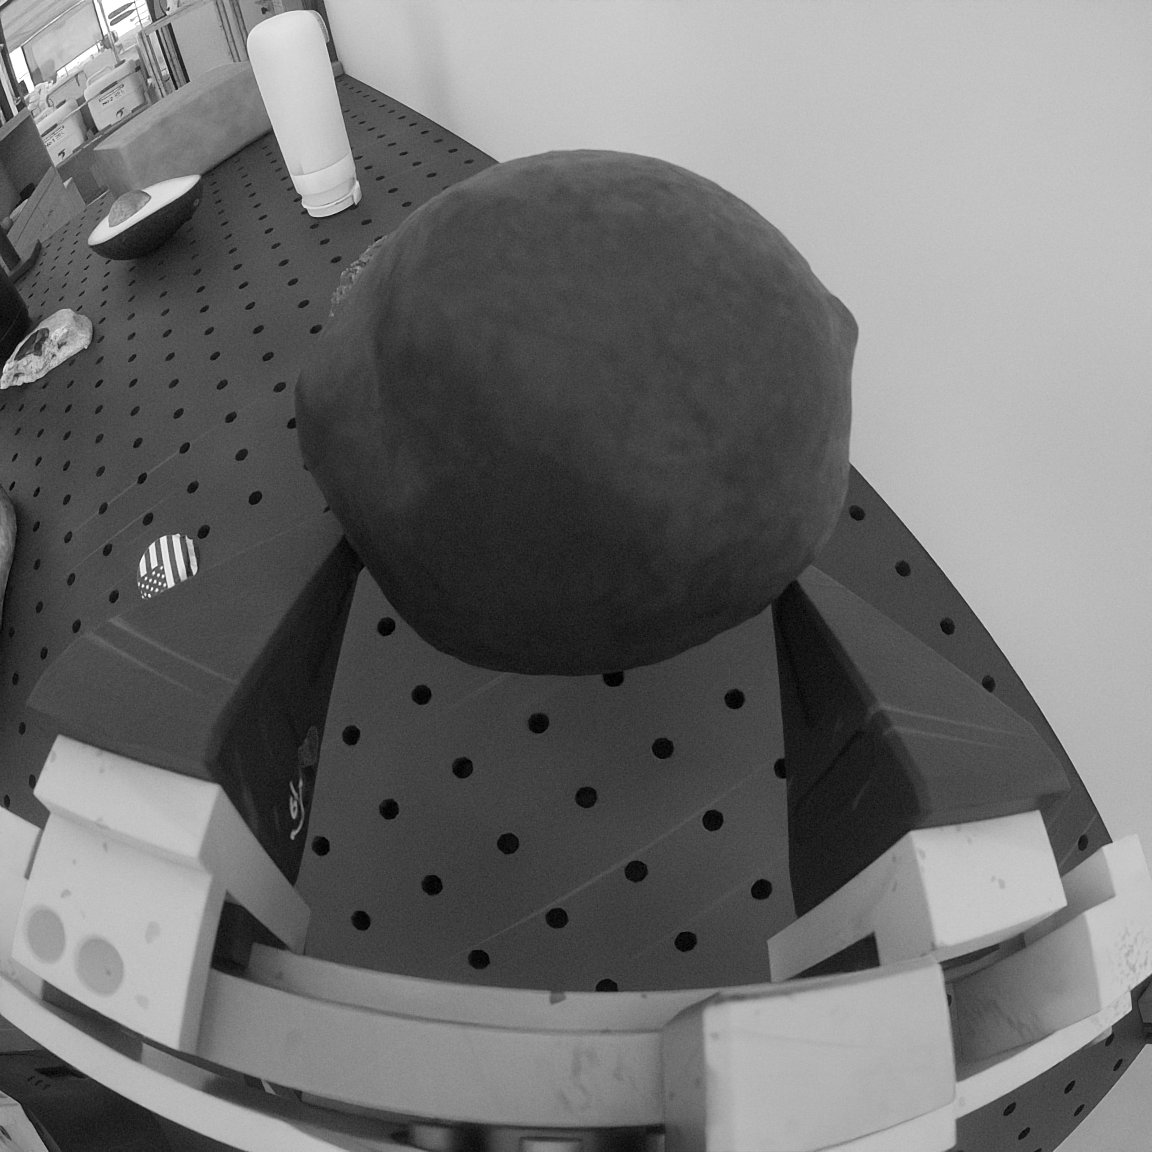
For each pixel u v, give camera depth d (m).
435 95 0.319
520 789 0.165
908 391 0.161
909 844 0.053
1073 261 0.086
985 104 0.079
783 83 0.125
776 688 0.174
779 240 0.063
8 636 0.191
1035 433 0.124
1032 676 0.161
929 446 0.165
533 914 0.149
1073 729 0.148
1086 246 0.080
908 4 0.073
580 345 0.053
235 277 0.279
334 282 0.265
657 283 0.054
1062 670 0.147
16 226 0.836
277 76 0.198
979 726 0.063
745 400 0.057
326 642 0.082
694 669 0.178
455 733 0.172
